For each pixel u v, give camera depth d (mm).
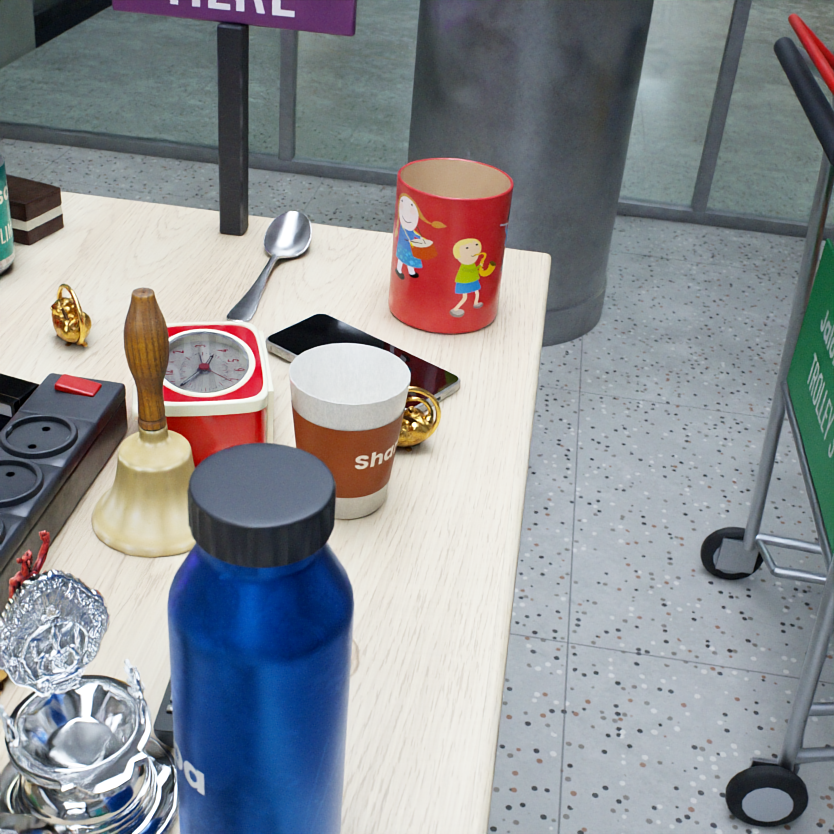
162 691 601
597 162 2762
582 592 2156
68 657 520
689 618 2116
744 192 4095
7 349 890
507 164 2709
